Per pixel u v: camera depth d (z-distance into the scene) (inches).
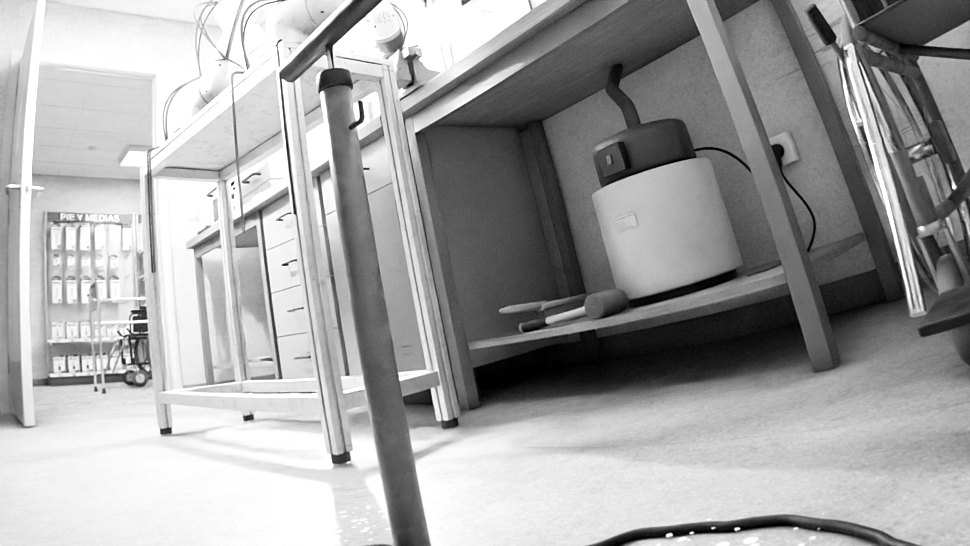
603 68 73.13
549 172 83.02
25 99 104.76
